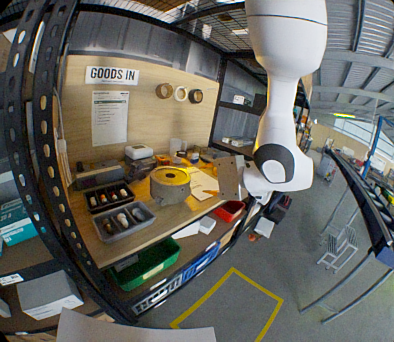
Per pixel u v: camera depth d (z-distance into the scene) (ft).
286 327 2.281
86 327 0.450
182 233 3.018
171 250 2.605
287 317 2.572
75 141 1.985
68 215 0.741
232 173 1.439
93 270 1.026
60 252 0.727
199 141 4.391
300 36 0.320
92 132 2.168
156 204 1.914
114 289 1.708
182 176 1.966
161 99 2.927
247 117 8.117
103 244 1.183
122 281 1.877
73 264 0.838
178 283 2.969
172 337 0.598
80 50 1.740
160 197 1.789
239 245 5.130
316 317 2.319
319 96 18.474
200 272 3.550
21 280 0.392
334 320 1.963
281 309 2.848
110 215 1.446
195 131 4.096
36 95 0.379
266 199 6.858
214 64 4.819
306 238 5.680
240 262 4.443
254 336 2.181
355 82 9.146
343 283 1.851
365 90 9.229
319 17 0.232
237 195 1.429
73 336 0.329
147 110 2.811
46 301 0.699
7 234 0.470
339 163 8.161
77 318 0.475
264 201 6.950
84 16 1.386
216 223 3.647
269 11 0.296
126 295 1.688
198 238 3.123
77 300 1.079
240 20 1.743
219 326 2.483
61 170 1.381
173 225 1.643
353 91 10.632
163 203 1.838
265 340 2.029
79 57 1.408
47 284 0.904
